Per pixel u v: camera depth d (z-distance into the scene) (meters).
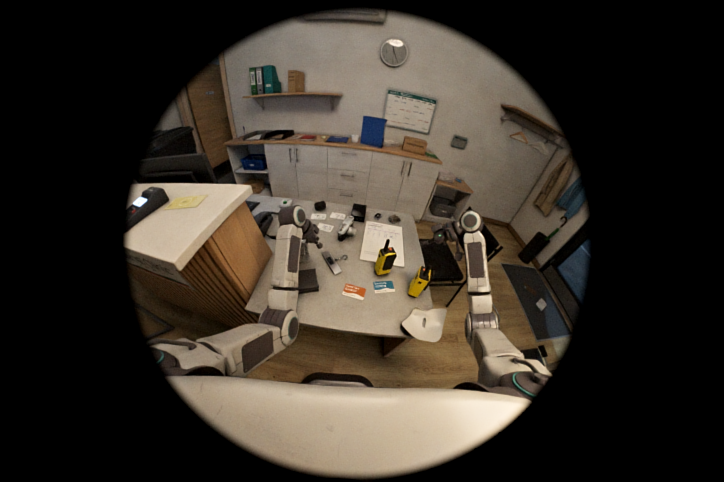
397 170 1.850
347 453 0.056
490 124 1.655
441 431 0.063
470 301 0.426
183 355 0.144
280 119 1.894
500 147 1.819
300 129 1.990
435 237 0.530
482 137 1.790
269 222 0.872
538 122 1.355
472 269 0.436
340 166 1.879
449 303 1.394
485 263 0.413
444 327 1.303
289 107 1.788
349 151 1.750
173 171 0.502
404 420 0.069
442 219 2.348
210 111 2.144
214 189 0.452
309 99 1.723
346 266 0.752
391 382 0.985
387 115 1.801
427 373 1.034
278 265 0.437
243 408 0.063
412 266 0.791
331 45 1.291
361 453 0.056
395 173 1.878
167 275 0.577
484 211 2.552
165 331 0.911
